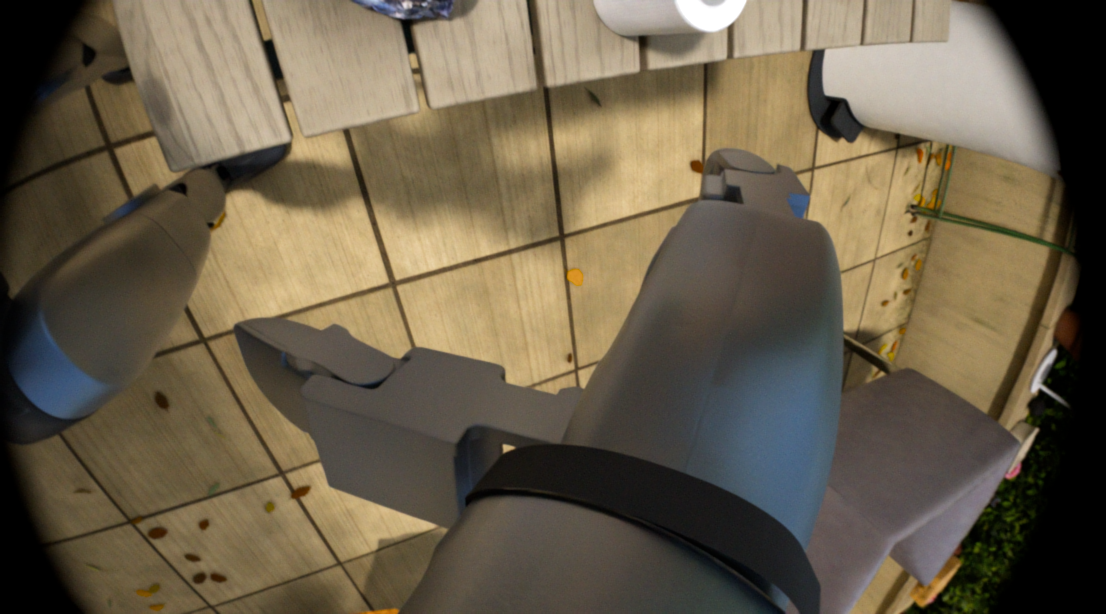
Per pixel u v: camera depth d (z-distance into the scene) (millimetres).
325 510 1246
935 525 1325
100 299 277
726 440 61
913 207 1577
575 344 1307
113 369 273
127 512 1032
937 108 938
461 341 1167
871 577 1004
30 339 231
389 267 1020
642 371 70
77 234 763
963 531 1308
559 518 50
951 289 1719
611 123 1056
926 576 1441
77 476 945
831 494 1071
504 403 90
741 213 96
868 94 1084
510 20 241
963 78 848
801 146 1289
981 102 832
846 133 1220
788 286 74
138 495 1025
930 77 917
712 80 1097
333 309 1013
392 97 238
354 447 91
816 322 69
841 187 1419
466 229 1044
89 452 936
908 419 1250
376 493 97
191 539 1132
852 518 1020
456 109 926
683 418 63
